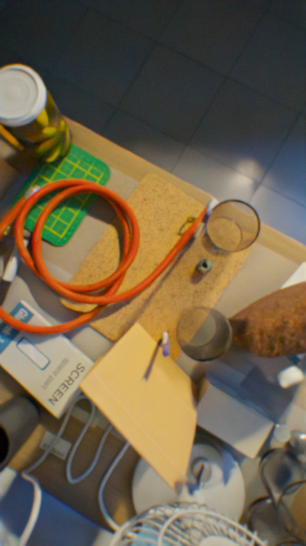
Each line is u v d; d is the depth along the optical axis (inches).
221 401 16.47
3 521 15.84
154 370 15.44
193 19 55.22
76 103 54.99
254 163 52.70
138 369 14.40
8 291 19.93
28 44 56.26
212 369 18.99
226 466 17.79
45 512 17.64
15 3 57.01
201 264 18.66
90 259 19.73
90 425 19.04
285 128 52.93
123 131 54.17
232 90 53.88
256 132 53.10
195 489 17.01
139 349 16.20
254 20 54.70
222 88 53.99
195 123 53.73
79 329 19.54
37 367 18.72
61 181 19.56
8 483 18.14
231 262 19.32
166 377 16.00
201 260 19.16
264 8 54.82
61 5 56.58
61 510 18.35
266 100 53.47
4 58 56.25
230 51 54.45
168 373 16.69
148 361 15.79
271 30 54.41
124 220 19.27
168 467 11.24
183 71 54.58
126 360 14.33
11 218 19.68
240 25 54.74
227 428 16.35
